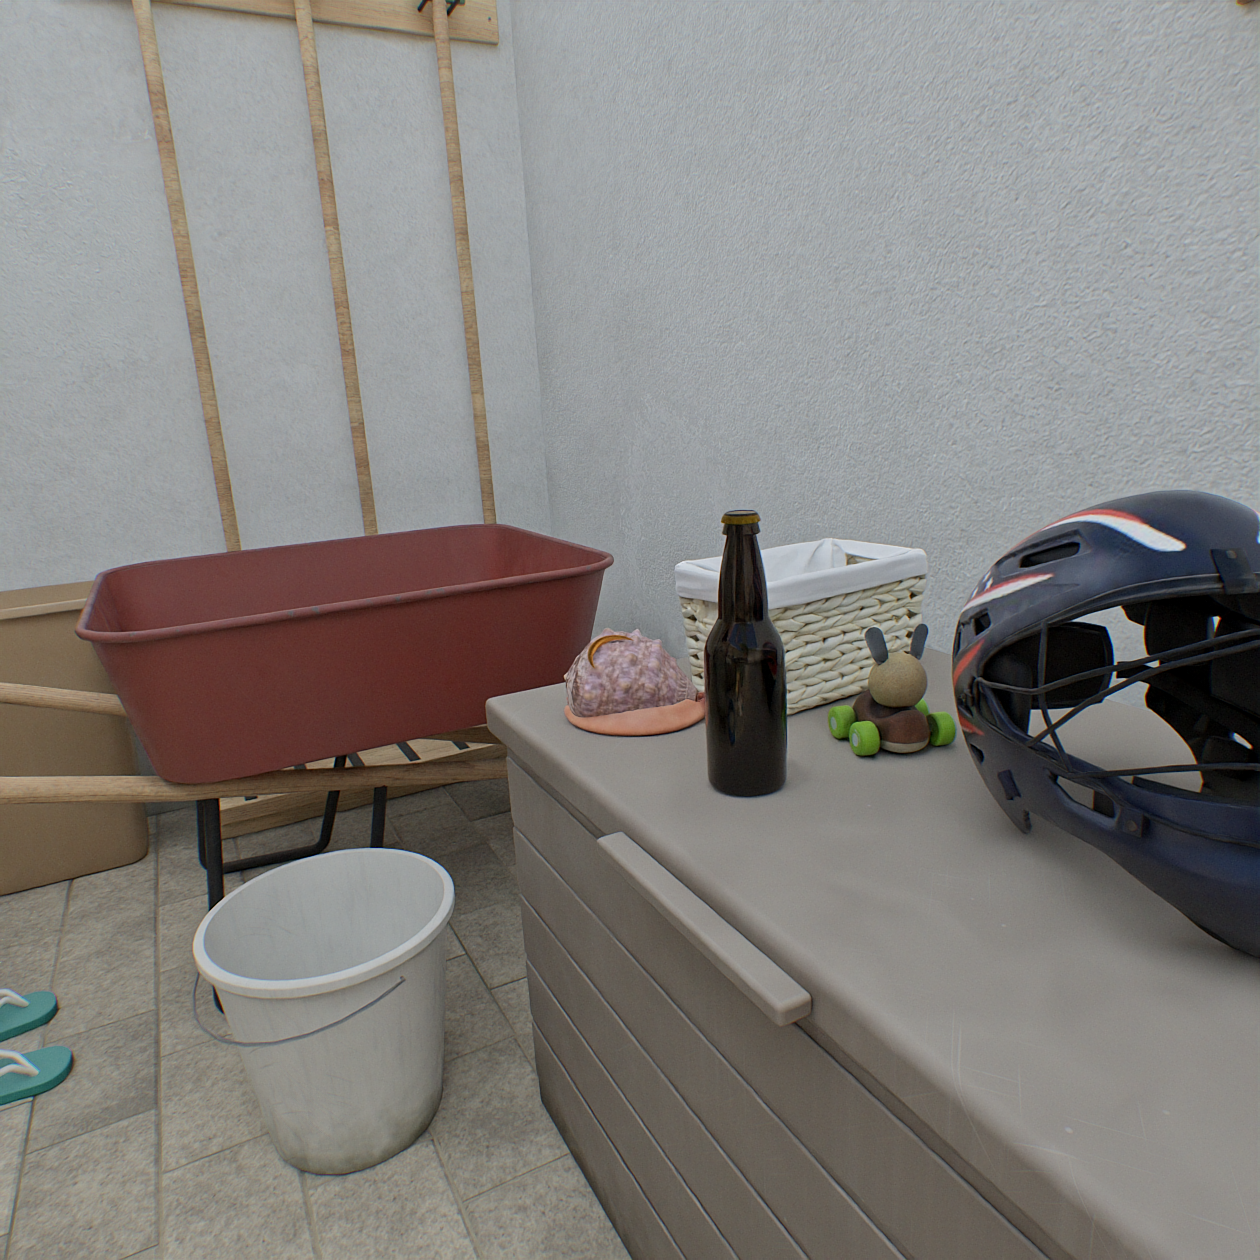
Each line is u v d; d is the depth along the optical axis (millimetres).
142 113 1781
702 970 657
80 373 1818
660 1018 740
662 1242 822
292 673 1209
